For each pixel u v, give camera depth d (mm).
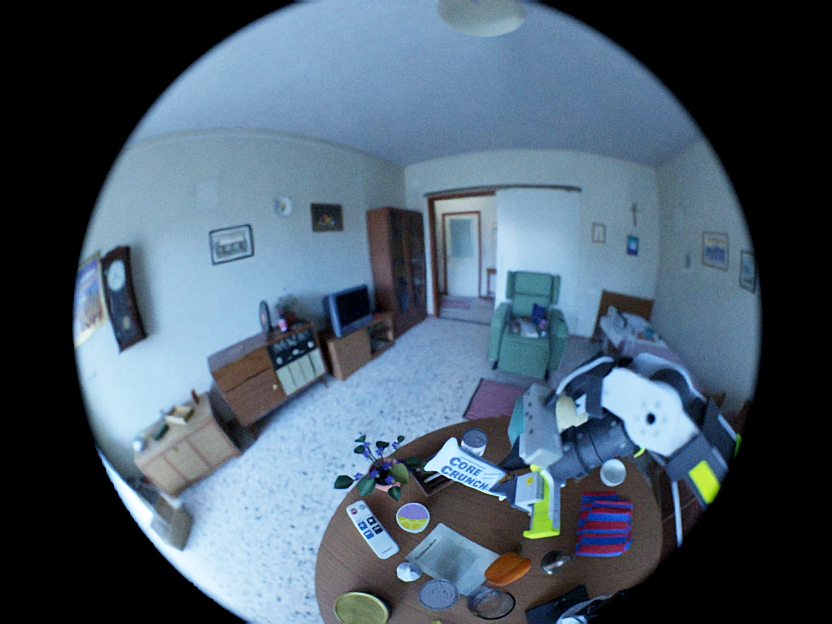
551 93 681
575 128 1057
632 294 1805
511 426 444
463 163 2441
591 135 1042
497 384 1854
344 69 582
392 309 2818
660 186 884
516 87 757
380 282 2757
